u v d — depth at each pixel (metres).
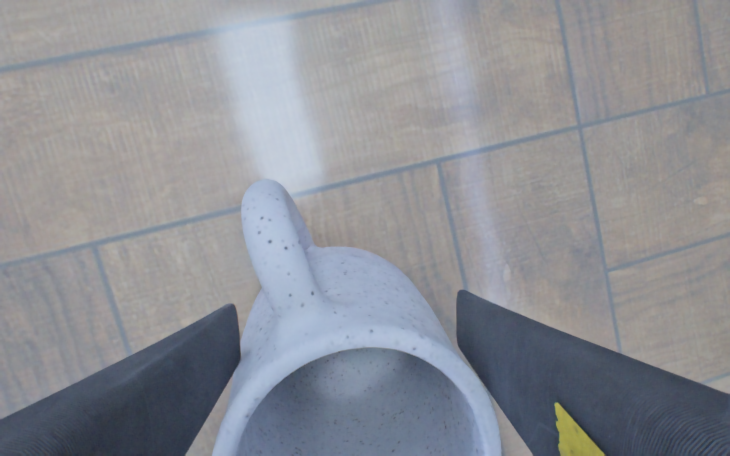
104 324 0.185
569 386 0.053
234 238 0.191
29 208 0.177
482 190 0.208
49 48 0.173
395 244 0.203
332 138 0.195
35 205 0.177
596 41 0.212
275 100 0.189
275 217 0.085
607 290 0.224
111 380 0.054
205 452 0.197
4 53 0.171
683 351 0.235
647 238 0.226
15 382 0.181
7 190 0.175
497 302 0.215
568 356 0.056
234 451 0.077
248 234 0.084
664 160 0.223
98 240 0.182
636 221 0.224
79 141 0.178
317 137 0.193
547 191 0.214
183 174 0.185
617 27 0.213
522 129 0.209
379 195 0.200
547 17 0.207
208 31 0.182
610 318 0.226
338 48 0.192
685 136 0.224
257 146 0.189
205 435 0.196
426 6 0.197
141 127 0.181
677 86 0.221
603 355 0.054
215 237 0.190
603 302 0.224
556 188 0.215
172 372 0.066
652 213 0.225
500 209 0.211
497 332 0.078
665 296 0.230
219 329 0.089
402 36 0.196
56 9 0.172
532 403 0.064
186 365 0.071
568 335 0.063
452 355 0.083
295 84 0.190
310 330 0.081
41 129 0.175
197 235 0.188
